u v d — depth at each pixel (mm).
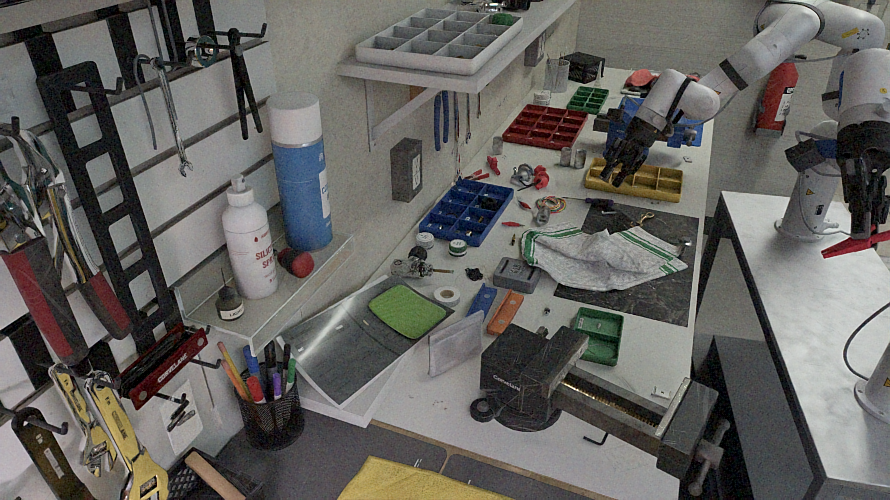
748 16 2616
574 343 928
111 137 569
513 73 2004
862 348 1318
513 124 1958
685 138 1728
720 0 2624
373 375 1005
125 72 597
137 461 606
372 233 1253
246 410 870
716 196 3061
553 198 1552
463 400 1000
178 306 735
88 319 621
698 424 799
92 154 554
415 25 1155
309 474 877
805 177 1614
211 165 741
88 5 549
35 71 515
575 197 1578
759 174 2930
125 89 604
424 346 1107
